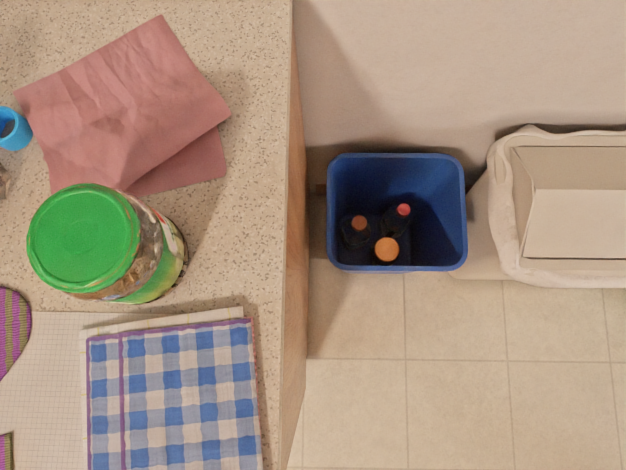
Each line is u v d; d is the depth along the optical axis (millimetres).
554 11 582
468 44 654
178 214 468
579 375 1303
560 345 1320
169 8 515
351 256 1375
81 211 334
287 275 537
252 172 476
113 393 422
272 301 449
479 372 1308
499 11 584
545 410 1285
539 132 872
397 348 1324
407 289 1357
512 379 1303
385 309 1346
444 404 1292
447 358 1317
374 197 1253
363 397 1299
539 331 1328
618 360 1309
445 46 659
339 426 1284
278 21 510
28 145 485
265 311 447
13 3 519
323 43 656
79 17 514
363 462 1265
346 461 1266
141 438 413
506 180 855
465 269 1164
